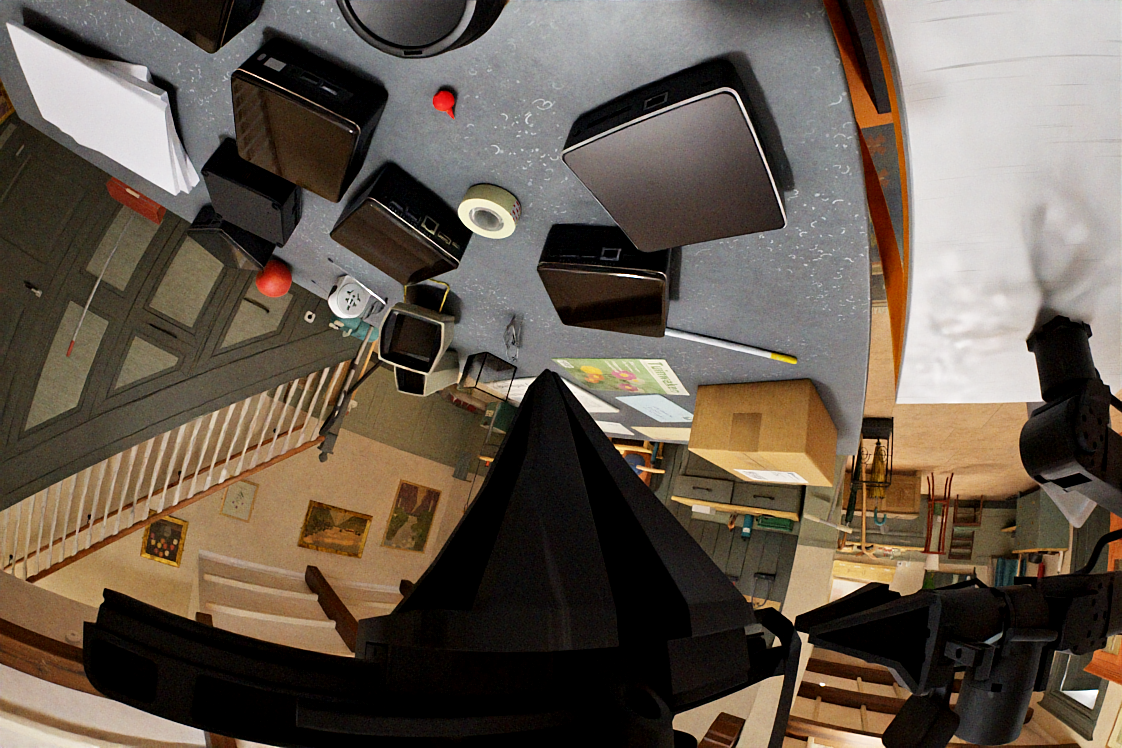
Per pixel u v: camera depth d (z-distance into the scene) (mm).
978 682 109
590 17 160
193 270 2161
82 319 1511
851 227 231
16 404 1116
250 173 313
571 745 52
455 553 85
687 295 397
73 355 1487
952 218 153
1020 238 127
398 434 4615
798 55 139
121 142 259
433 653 50
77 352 1511
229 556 3036
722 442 546
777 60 147
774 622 99
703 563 74
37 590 876
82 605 1114
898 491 3046
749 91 173
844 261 265
